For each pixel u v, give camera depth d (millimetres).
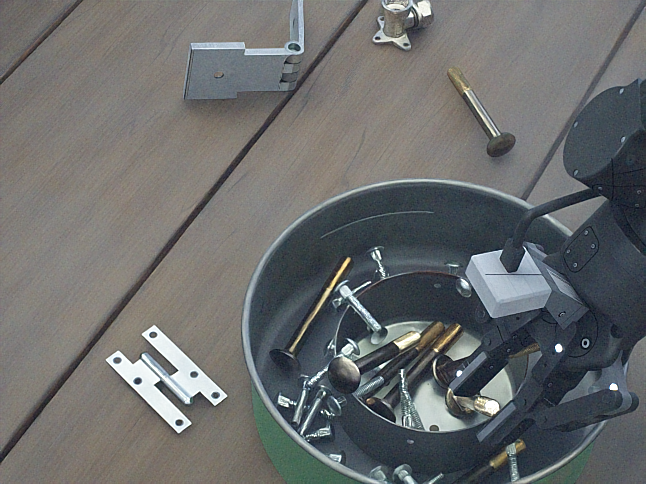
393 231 1059
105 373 1018
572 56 1229
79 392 1007
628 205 812
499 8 1263
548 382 882
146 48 1219
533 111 1188
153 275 1072
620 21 1258
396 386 996
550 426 876
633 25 1257
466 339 1043
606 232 838
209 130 1163
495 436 912
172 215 1108
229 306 1057
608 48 1236
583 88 1206
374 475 956
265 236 1098
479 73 1213
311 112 1179
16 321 1042
